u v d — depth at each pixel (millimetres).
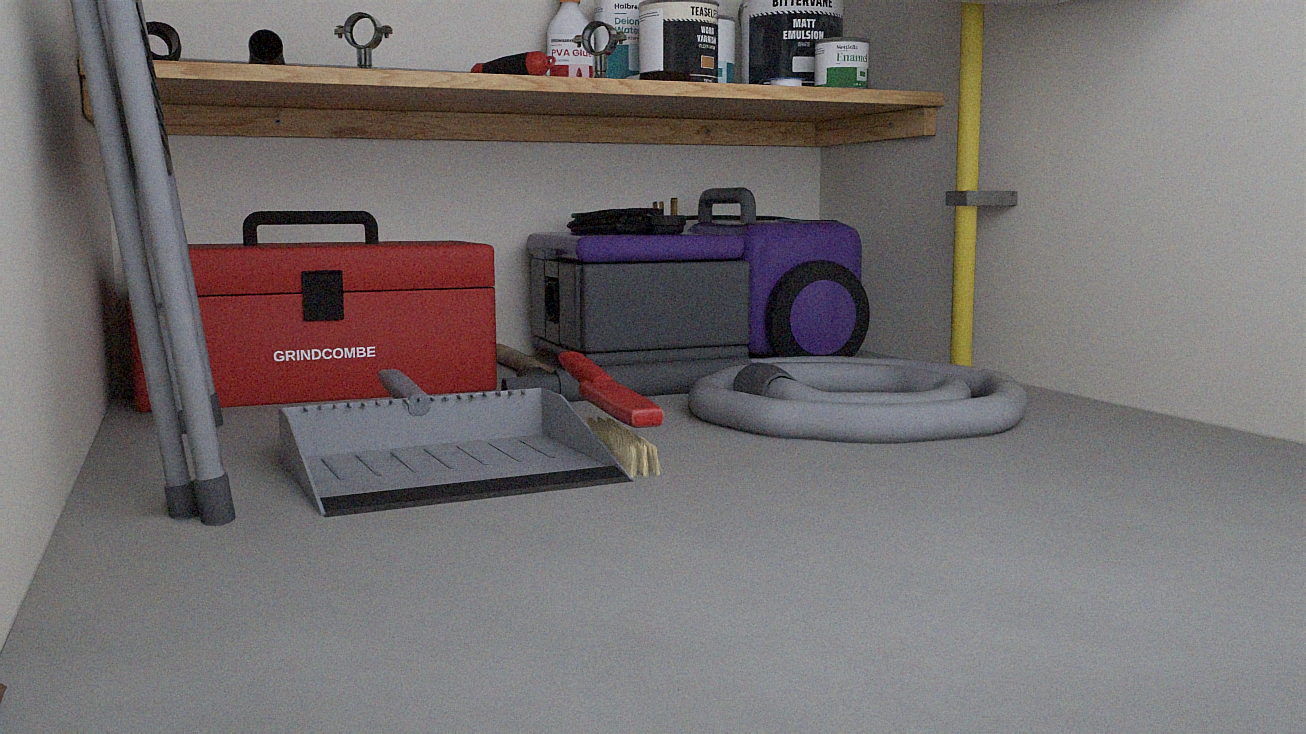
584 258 1393
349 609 623
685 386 1324
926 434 1052
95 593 650
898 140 1623
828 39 1505
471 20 1596
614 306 1411
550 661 551
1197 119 1139
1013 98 1391
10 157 688
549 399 1072
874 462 977
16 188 705
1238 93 1093
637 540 751
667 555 718
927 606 625
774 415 1070
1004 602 631
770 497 860
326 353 1286
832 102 1460
